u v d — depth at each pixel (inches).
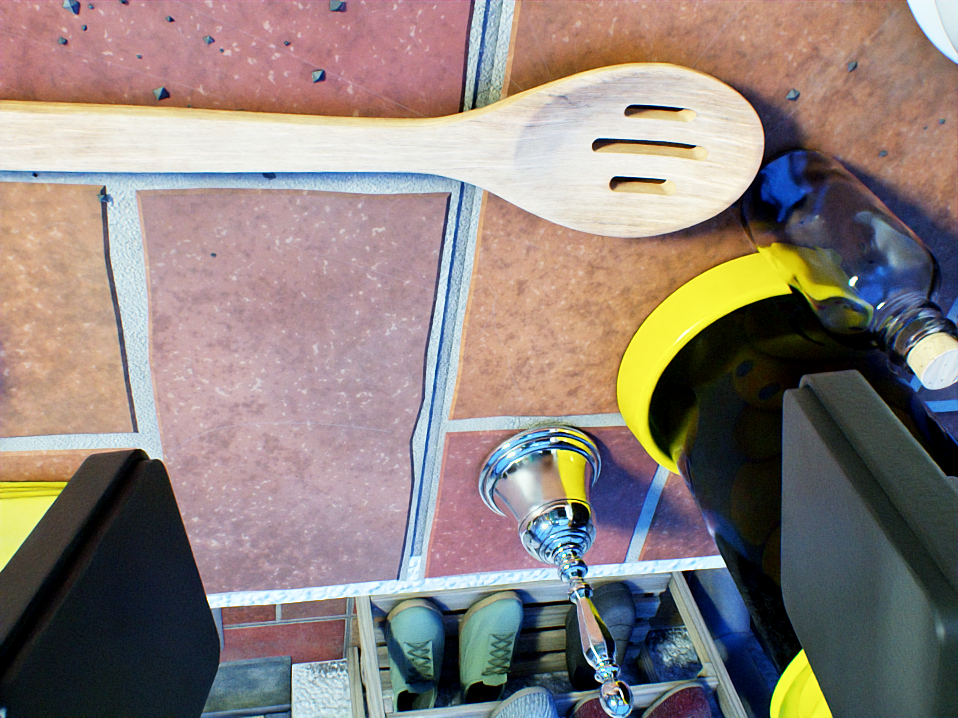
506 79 11.35
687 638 65.89
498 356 14.15
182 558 4.12
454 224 12.55
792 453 3.81
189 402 13.53
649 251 13.45
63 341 12.45
